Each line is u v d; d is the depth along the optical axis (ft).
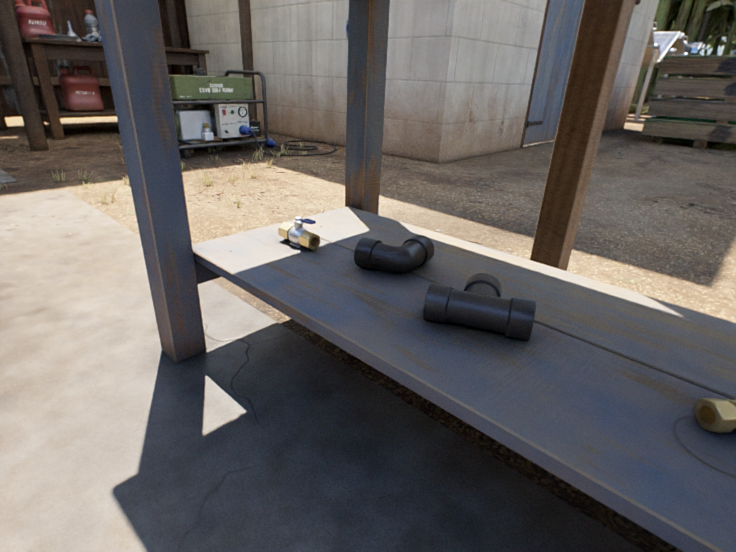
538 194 6.696
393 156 9.410
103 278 3.493
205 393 2.296
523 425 1.275
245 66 11.070
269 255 2.387
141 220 2.244
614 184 7.567
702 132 12.287
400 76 8.800
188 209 5.341
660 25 35.318
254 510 1.695
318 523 1.655
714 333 1.792
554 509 1.745
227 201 5.727
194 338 2.565
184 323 2.483
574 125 2.473
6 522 1.615
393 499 1.760
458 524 1.671
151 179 2.096
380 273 2.219
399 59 8.702
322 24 9.822
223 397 2.273
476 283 1.822
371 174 3.230
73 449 1.932
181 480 1.806
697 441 1.243
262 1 10.962
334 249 2.502
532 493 1.809
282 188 6.472
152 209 2.145
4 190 5.833
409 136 9.068
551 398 1.389
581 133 2.460
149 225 2.185
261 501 1.731
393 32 8.619
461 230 4.972
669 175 8.521
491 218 5.445
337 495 1.768
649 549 1.625
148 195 2.110
